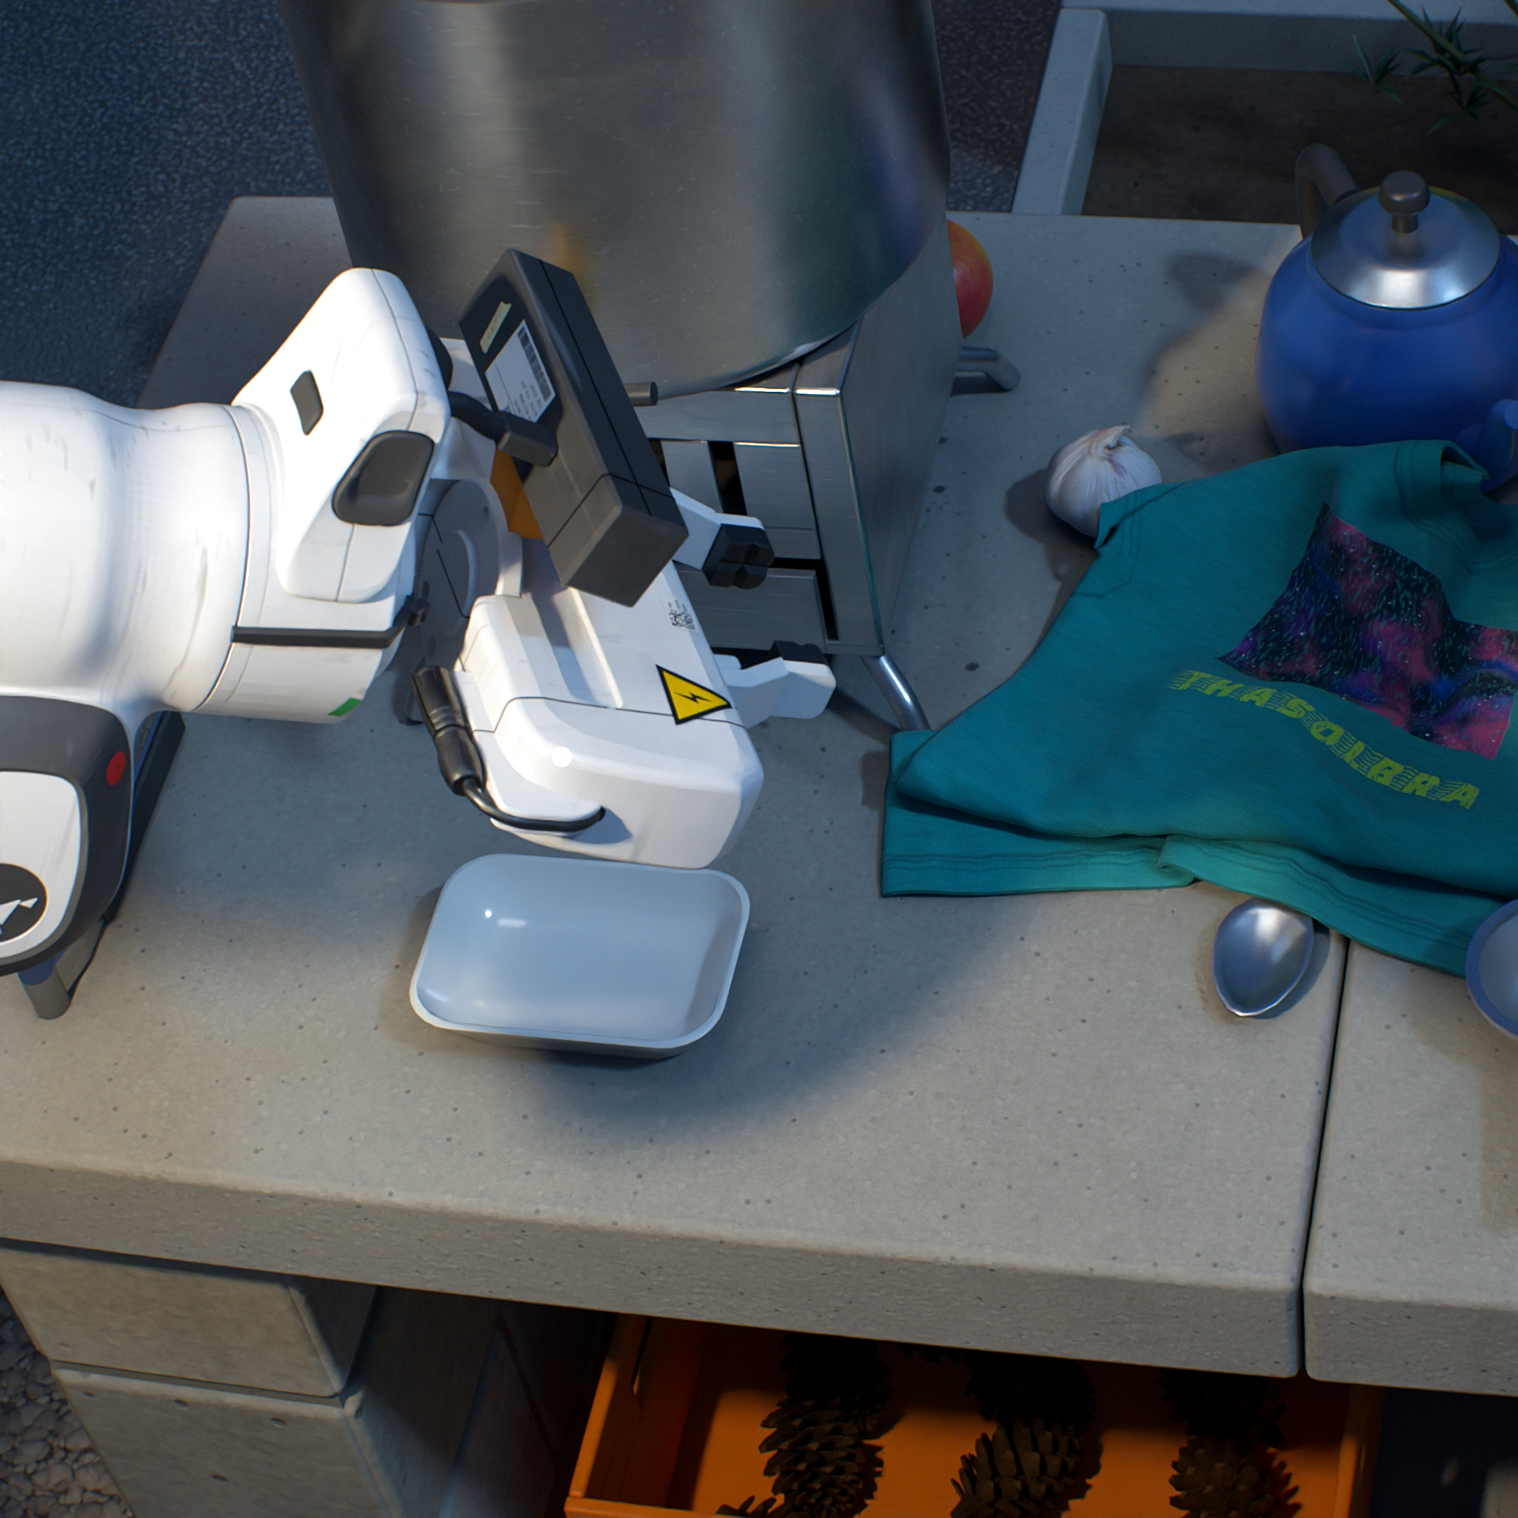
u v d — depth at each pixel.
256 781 1.524
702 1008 1.396
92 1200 1.419
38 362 2.873
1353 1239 1.291
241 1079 1.416
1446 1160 1.308
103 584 0.940
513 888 1.442
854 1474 1.911
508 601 1.005
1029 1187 1.328
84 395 0.963
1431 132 2.276
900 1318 1.353
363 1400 1.595
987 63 2.955
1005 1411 1.927
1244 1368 1.331
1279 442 1.542
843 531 1.411
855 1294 1.347
